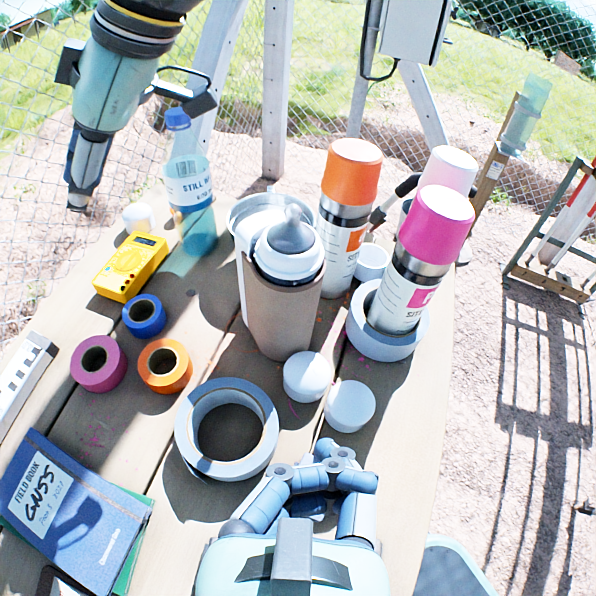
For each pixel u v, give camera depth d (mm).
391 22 656
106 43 135
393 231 1807
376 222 814
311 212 483
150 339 428
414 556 288
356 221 371
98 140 186
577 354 1385
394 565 282
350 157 313
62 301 453
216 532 295
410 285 338
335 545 127
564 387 1268
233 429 366
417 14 616
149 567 263
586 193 1363
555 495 969
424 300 355
